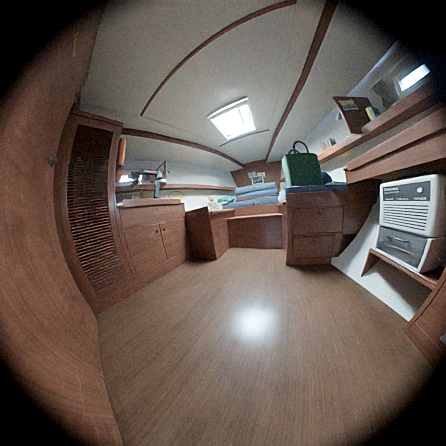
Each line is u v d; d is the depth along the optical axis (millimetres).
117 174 526
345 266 377
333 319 178
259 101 601
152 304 455
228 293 561
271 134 1196
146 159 1206
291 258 698
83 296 196
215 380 109
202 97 551
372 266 187
